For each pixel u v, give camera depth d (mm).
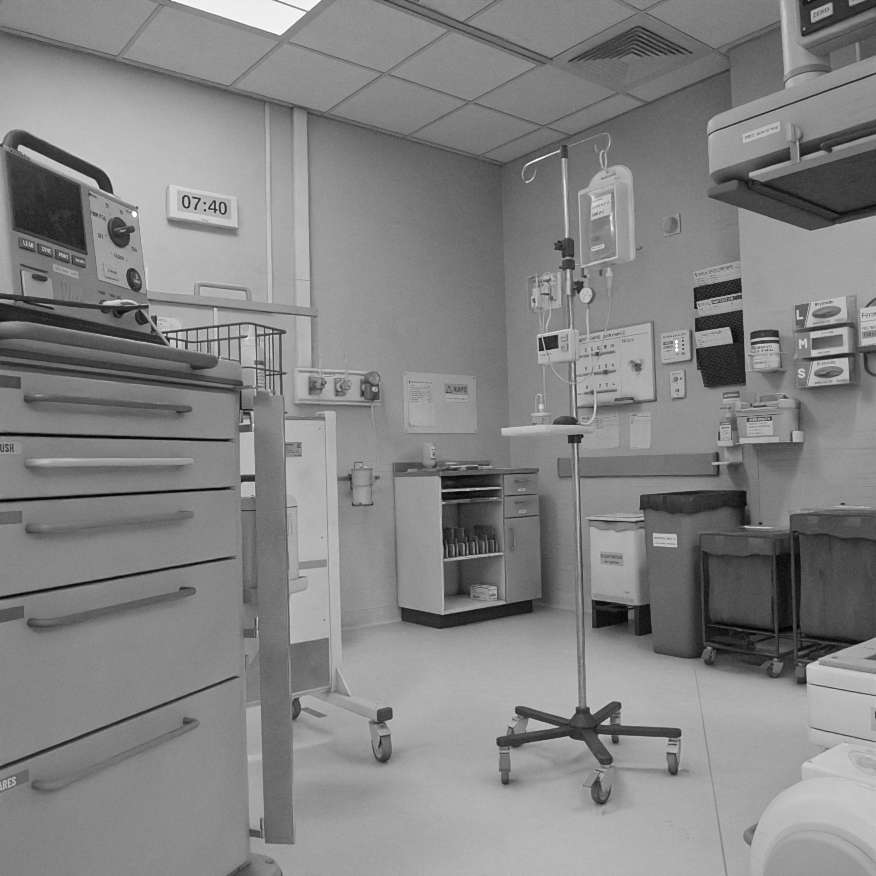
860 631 3195
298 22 3803
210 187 4409
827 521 3274
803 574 3374
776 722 2876
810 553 3360
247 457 2673
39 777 1083
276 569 1526
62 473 1144
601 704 3175
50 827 1095
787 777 2373
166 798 1303
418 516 4876
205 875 1378
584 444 5185
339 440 4849
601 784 2226
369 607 4928
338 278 4893
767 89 4004
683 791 2305
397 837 2073
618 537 4495
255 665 2656
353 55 4145
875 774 1267
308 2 3649
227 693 1457
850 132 1394
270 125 4651
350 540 4866
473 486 5221
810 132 1440
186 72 4262
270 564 1528
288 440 2769
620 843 2000
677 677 3531
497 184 5743
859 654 1519
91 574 1184
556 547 5370
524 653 4079
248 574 1582
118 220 1407
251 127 4576
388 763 2604
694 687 3366
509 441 5704
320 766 2592
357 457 4922
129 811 1228
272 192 4642
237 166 4513
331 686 2832
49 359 1135
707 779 2385
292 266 4703
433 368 5313
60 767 1116
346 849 2013
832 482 3766
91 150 4023
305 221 4716
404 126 5048
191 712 1367
